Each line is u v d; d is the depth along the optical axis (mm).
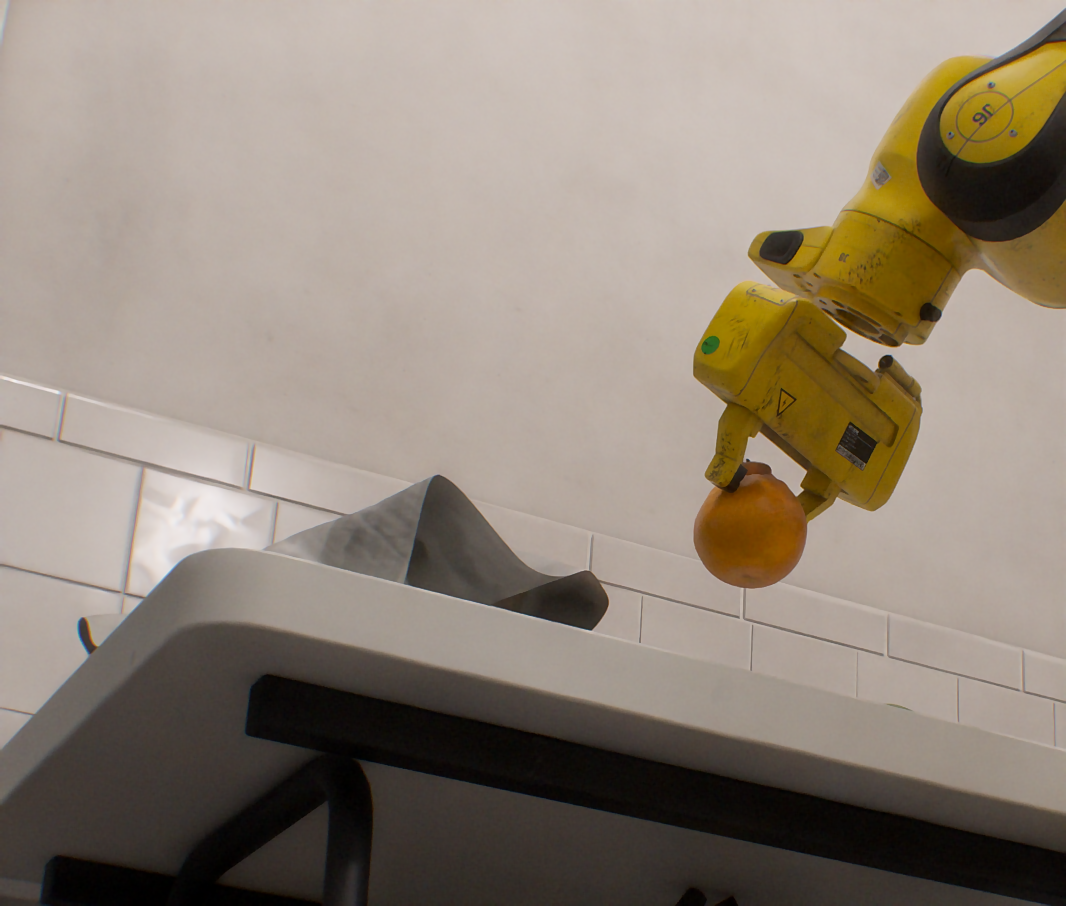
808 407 1477
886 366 1556
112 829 1558
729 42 2348
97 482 1832
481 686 1303
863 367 1483
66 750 1420
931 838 1485
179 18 2030
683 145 2270
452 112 2143
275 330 1971
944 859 1485
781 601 2128
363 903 1327
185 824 1543
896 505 2250
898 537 2237
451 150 2128
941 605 2235
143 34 2006
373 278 2038
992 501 2314
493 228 2122
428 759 1327
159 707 1349
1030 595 2296
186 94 2007
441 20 2174
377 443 1983
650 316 2178
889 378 1549
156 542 1840
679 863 1585
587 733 1365
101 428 1850
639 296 2179
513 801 1480
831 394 1493
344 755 1323
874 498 1556
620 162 2223
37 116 1927
